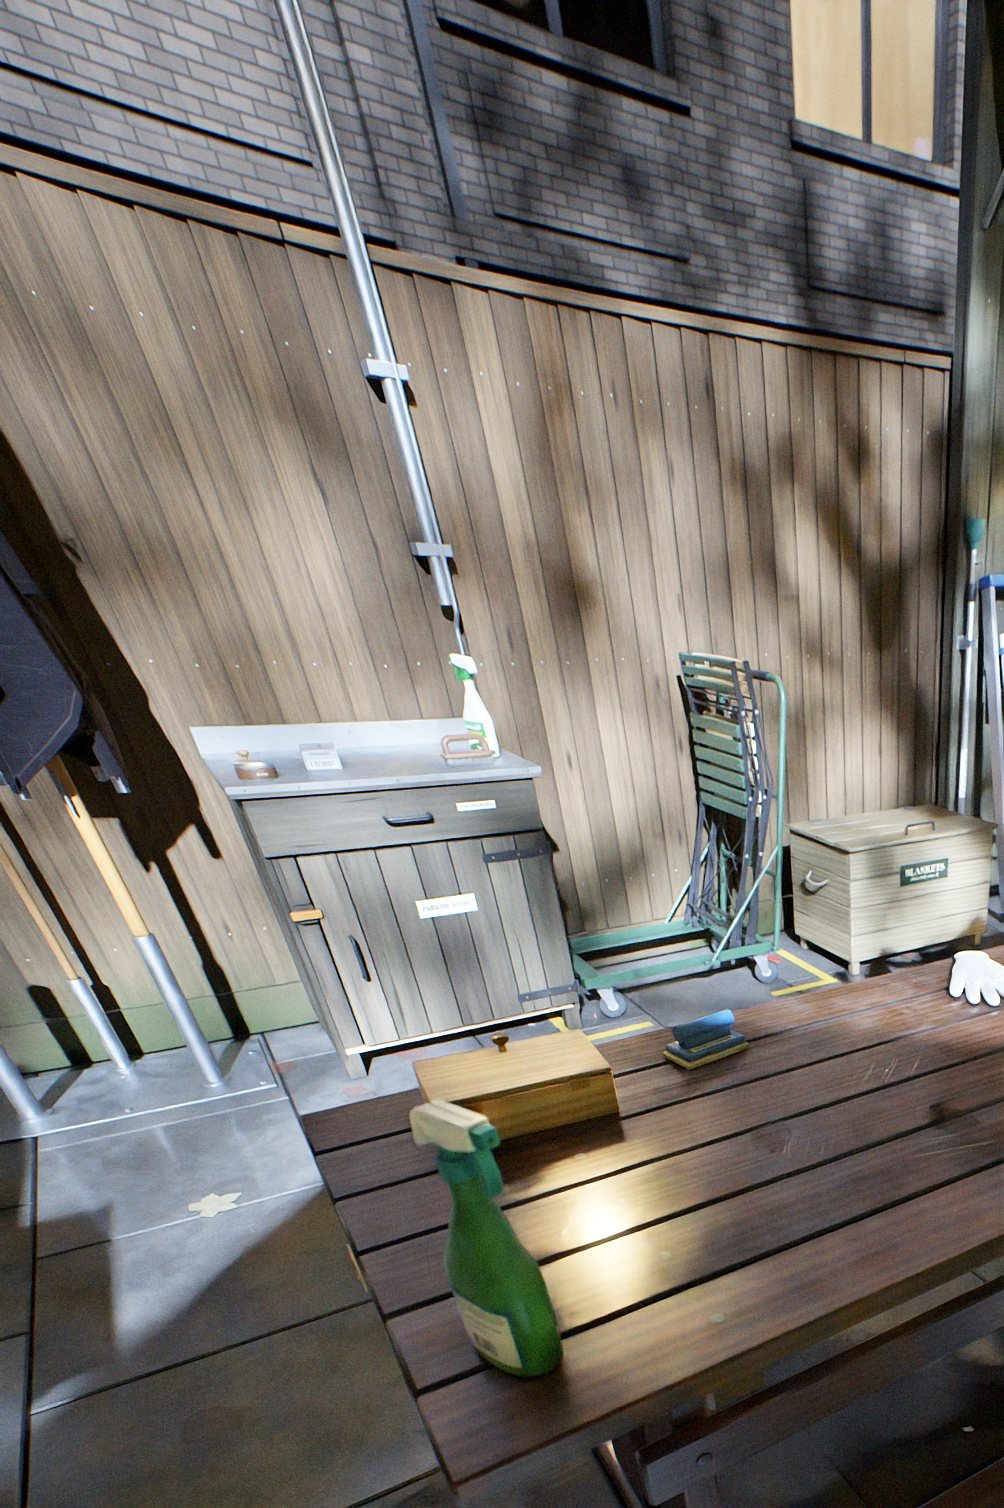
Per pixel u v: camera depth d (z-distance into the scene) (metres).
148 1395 1.870
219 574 2.721
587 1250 1.033
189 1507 1.653
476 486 2.950
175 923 3.013
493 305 2.799
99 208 2.369
